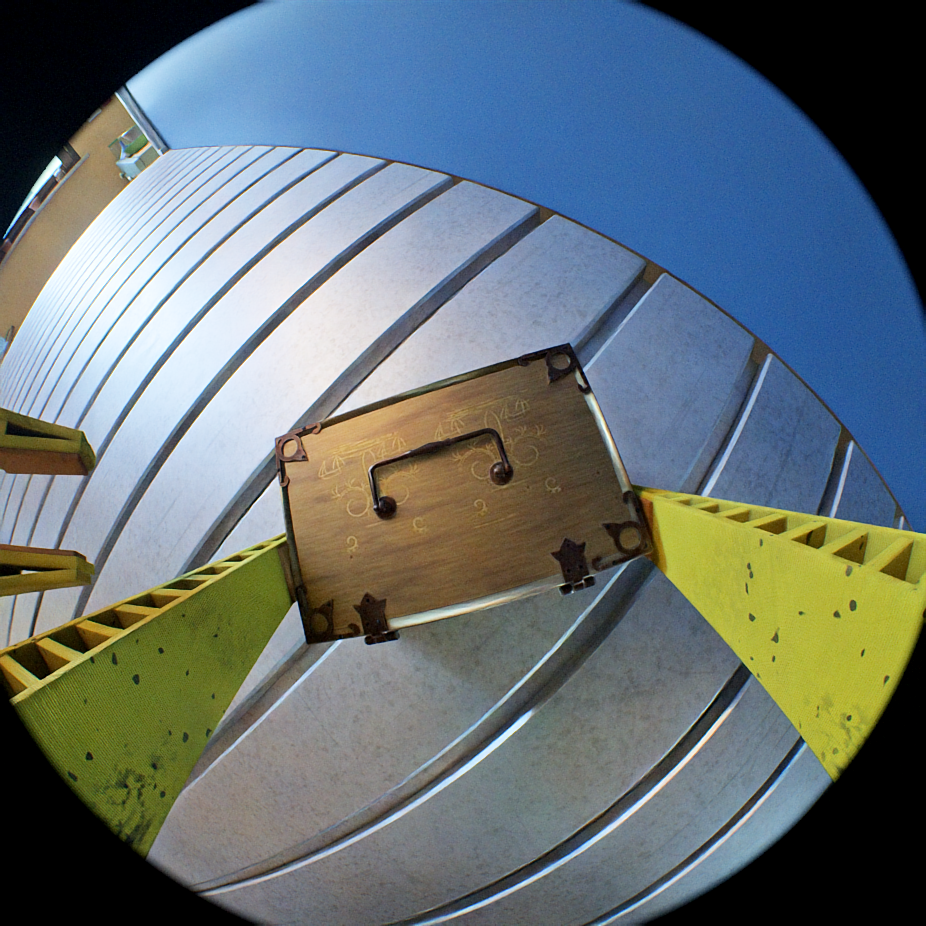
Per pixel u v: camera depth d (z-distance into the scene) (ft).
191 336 0.566
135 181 1.396
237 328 0.542
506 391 0.268
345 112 0.548
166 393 0.536
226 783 0.328
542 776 0.297
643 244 0.440
